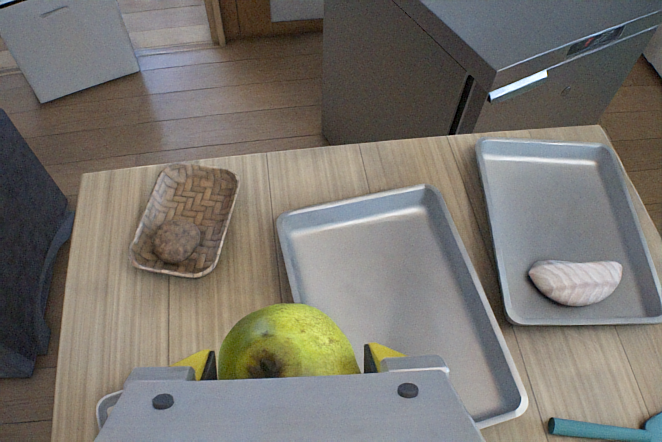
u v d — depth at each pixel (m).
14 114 1.832
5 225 1.216
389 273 0.571
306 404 0.132
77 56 1.764
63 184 1.661
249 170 0.645
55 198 1.506
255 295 0.555
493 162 0.662
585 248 0.596
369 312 0.545
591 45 0.969
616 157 0.681
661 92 2.023
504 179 0.647
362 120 1.445
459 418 0.123
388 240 0.593
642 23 0.998
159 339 0.524
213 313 0.542
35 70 1.723
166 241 0.551
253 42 2.071
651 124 1.914
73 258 0.570
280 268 0.573
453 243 0.564
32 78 1.743
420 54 1.037
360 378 0.145
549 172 0.657
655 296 0.539
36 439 1.230
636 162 1.801
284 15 2.023
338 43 1.363
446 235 0.578
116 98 1.881
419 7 0.963
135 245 0.557
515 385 0.476
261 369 0.176
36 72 1.731
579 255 0.591
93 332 0.525
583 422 0.478
